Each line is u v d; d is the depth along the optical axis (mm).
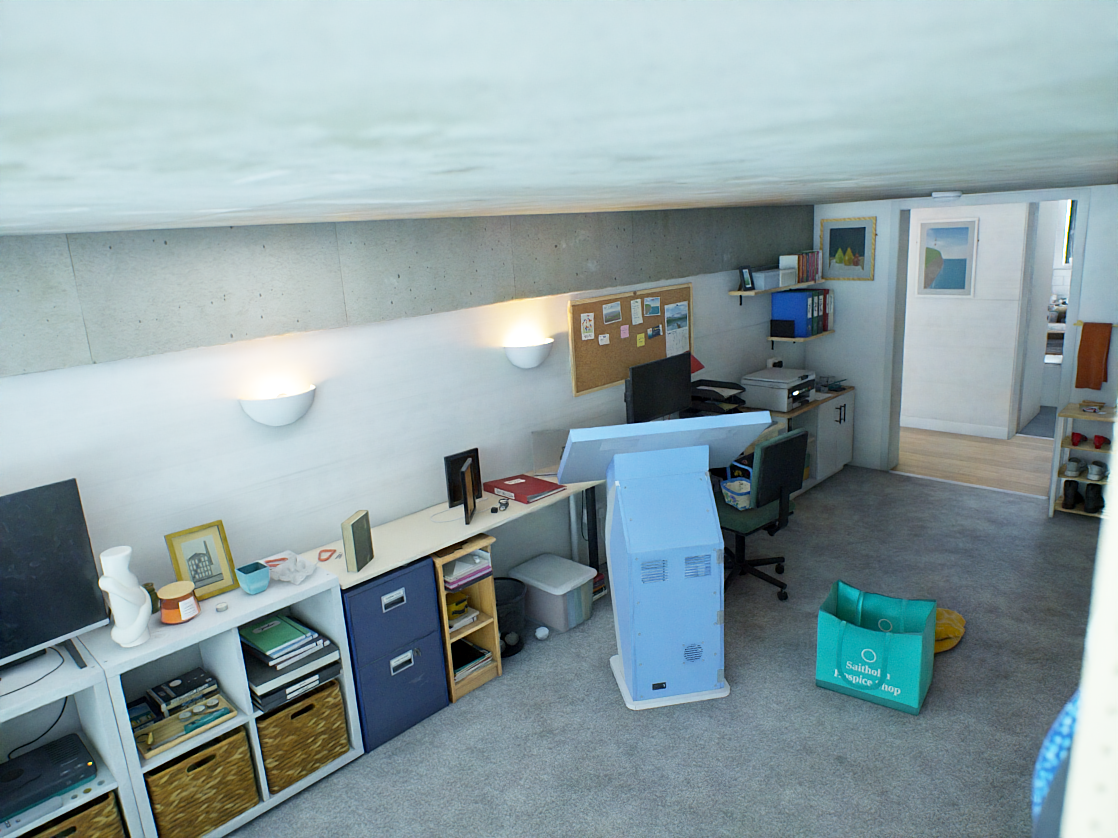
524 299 3674
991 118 807
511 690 3264
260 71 400
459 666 3241
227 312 2653
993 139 1059
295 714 3002
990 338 6253
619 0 315
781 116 702
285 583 2668
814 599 3880
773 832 2413
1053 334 8332
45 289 2252
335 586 2700
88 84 401
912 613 3137
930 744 2765
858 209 5467
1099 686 485
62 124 510
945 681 3131
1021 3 353
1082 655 3244
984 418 6419
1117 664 475
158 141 615
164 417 2592
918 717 2919
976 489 5250
